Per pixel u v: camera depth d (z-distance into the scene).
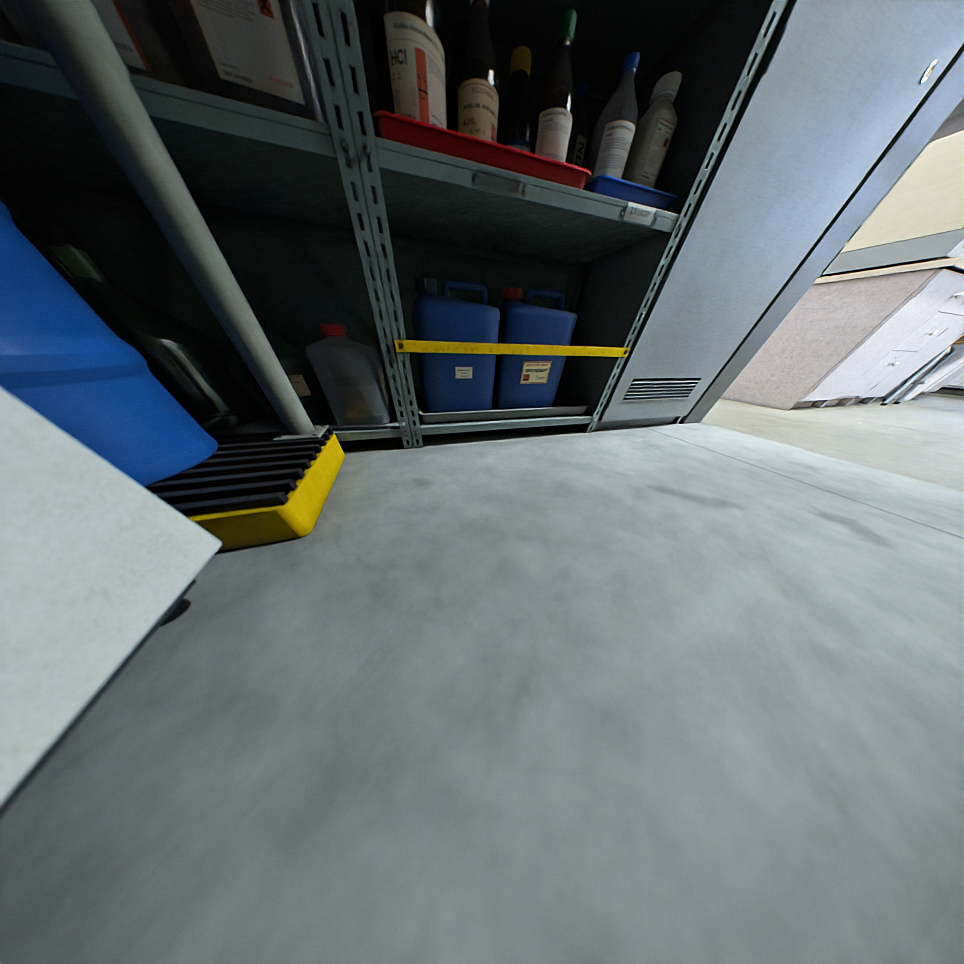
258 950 0.140
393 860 0.166
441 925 0.148
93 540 0.186
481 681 0.255
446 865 0.165
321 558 0.392
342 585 0.350
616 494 0.591
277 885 0.157
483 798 0.190
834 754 0.216
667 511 0.535
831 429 1.171
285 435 0.574
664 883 0.162
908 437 1.092
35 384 0.278
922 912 0.156
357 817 0.180
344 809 0.183
